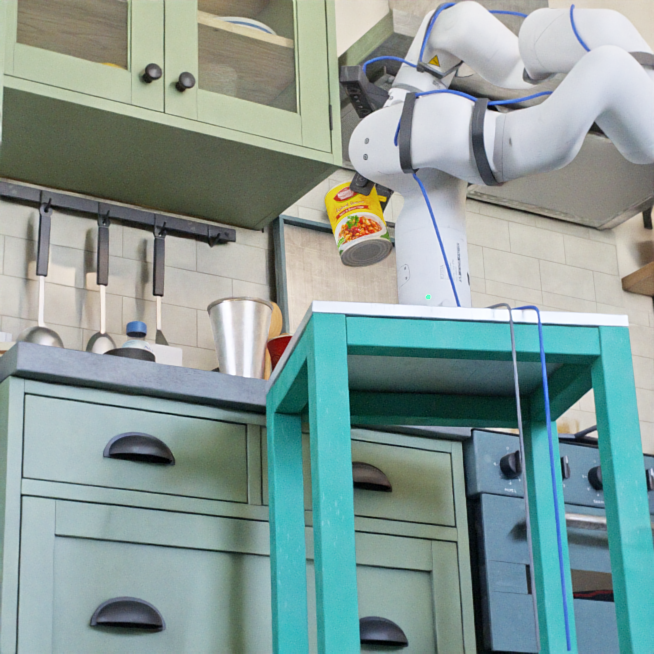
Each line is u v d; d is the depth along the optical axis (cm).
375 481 227.5
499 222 342.7
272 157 281.0
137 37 271.3
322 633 176.4
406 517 231.6
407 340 190.4
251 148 277.6
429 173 211.4
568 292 346.5
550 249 347.9
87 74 263.6
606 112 195.9
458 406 218.1
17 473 202.7
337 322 189.1
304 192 294.6
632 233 364.1
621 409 192.8
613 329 196.5
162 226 289.8
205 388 218.2
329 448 183.3
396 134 204.4
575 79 194.1
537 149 199.1
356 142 210.3
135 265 292.3
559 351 194.1
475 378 213.4
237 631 212.4
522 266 342.0
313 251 309.9
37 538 201.4
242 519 218.3
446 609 229.9
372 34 285.3
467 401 218.6
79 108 262.3
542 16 212.3
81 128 268.7
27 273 280.4
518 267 341.3
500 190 336.4
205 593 211.8
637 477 190.1
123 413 213.4
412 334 190.8
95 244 289.4
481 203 341.8
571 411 335.6
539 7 337.1
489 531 234.6
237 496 218.2
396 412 215.9
